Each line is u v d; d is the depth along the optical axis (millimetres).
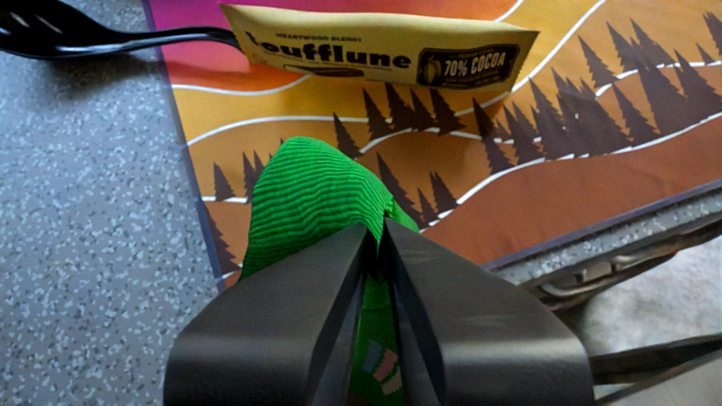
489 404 69
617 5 333
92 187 309
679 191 291
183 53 334
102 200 306
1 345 281
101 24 331
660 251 394
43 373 275
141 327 281
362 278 131
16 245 299
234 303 85
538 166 299
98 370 274
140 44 321
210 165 308
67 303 287
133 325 281
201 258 292
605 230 288
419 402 106
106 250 296
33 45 331
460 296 89
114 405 268
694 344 573
